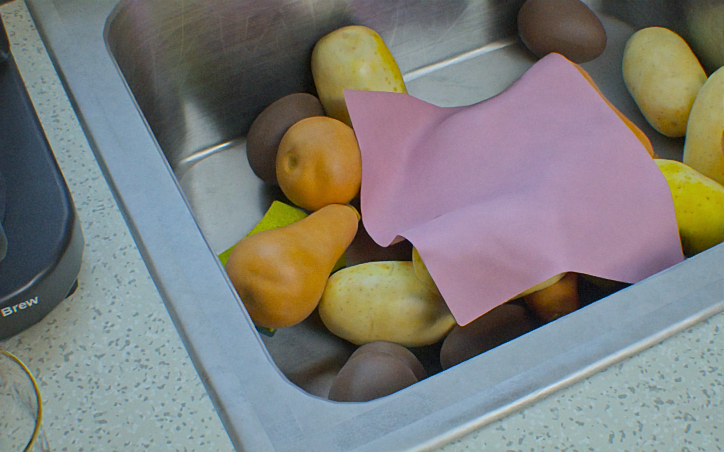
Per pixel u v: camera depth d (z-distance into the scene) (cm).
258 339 67.0
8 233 66.7
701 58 98.5
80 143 76.4
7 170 69.6
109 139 76.1
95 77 79.7
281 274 80.2
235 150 98.6
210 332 67.1
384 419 63.6
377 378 72.9
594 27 99.9
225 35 91.6
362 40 93.2
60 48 81.4
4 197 67.9
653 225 85.3
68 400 64.9
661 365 65.4
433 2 99.0
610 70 103.4
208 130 97.2
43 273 65.2
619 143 88.4
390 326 82.1
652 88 95.1
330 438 63.0
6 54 74.4
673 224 86.2
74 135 76.9
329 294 83.5
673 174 87.4
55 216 67.4
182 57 91.1
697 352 65.9
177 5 87.6
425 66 103.5
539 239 77.2
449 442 62.9
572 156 86.4
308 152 86.9
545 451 62.4
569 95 92.7
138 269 70.2
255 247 80.9
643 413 63.6
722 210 85.9
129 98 78.4
